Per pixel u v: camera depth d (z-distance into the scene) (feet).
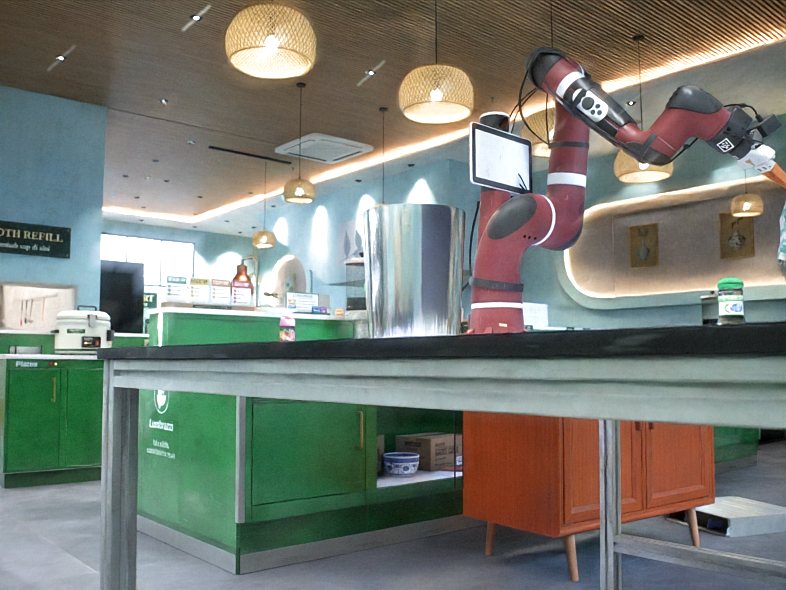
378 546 10.308
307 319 12.244
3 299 34.664
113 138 29.826
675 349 1.741
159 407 10.736
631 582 8.543
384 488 10.356
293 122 28.036
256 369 3.177
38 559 9.412
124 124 28.112
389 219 5.072
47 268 24.583
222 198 41.066
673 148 5.565
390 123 28.158
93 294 25.546
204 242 49.902
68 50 21.250
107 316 16.560
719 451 17.014
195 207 43.384
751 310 26.468
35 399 15.030
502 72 23.155
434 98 14.305
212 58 21.991
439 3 18.641
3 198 23.788
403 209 5.039
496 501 9.249
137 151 31.779
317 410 9.705
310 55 13.070
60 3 18.372
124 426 4.432
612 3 18.509
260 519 9.055
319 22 19.744
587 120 5.911
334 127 28.634
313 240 39.590
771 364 1.604
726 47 21.074
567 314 32.587
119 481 4.353
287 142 30.633
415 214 5.029
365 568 9.224
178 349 3.669
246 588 8.356
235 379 3.376
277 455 9.270
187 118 27.467
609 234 31.103
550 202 6.396
